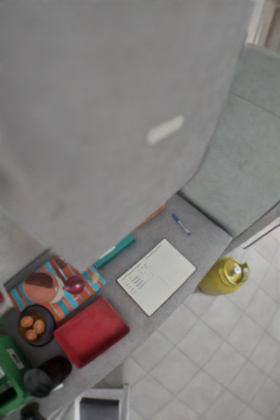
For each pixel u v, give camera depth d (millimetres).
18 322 556
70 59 112
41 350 534
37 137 142
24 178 119
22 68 93
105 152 224
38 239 234
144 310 629
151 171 357
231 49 247
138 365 1128
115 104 180
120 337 560
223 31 196
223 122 526
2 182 142
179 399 944
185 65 206
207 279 1245
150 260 743
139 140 258
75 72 124
